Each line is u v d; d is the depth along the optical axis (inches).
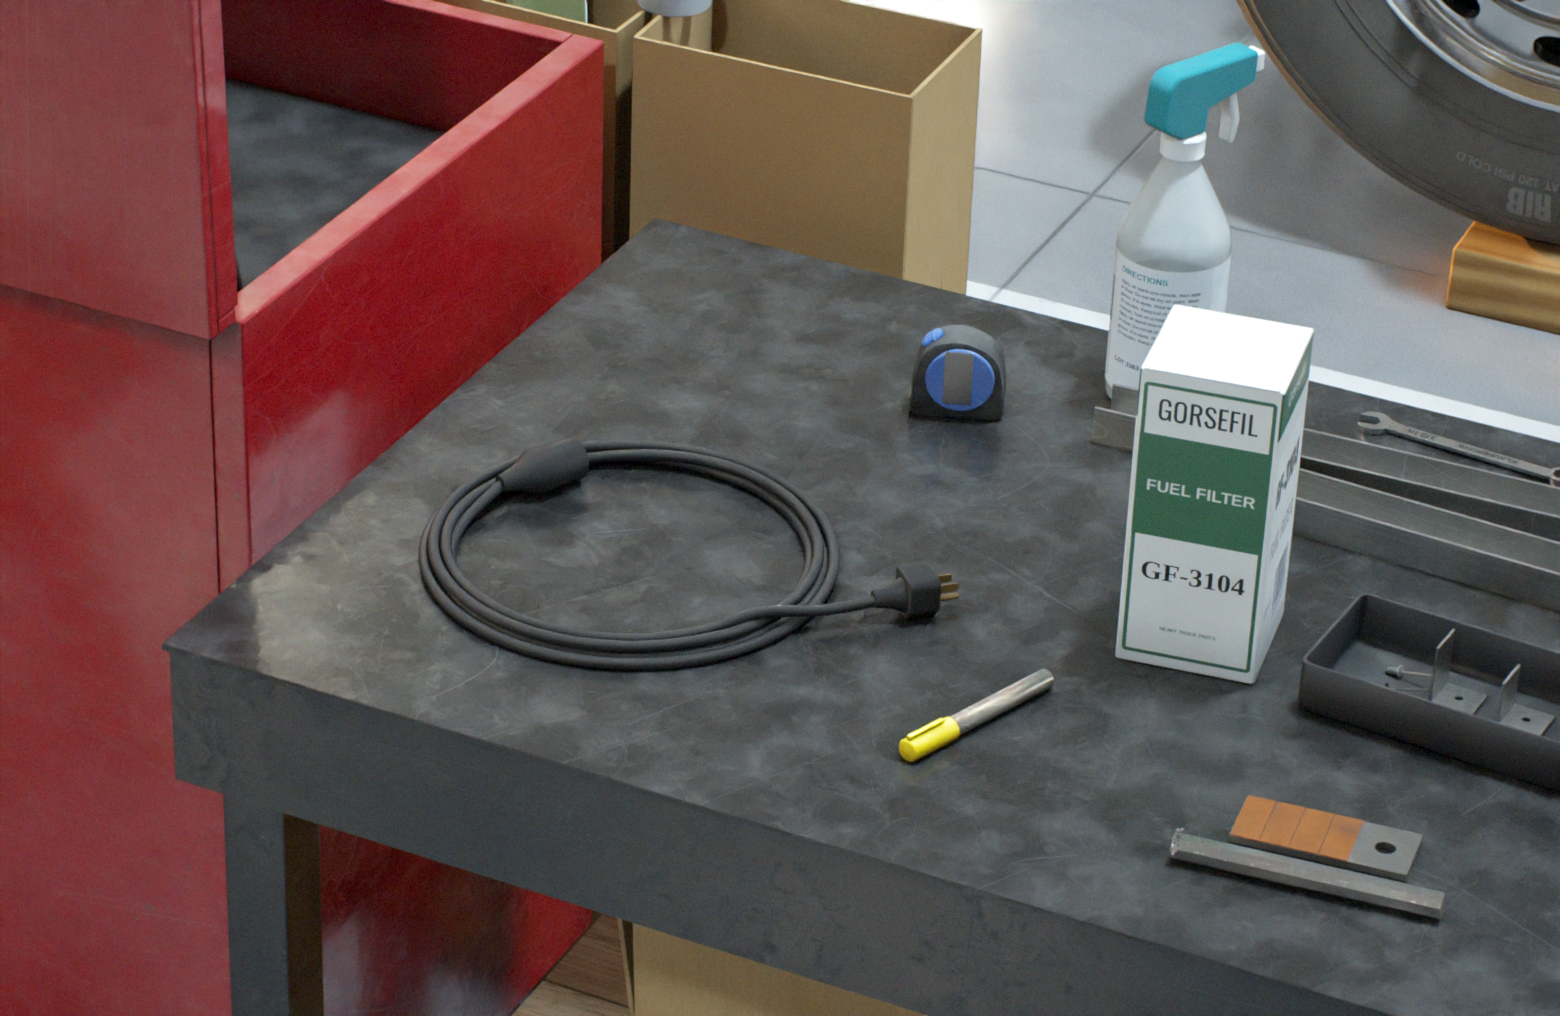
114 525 132.62
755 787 114.39
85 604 134.72
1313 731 117.54
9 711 138.40
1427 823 113.92
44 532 134.08
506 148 139.69
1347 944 109.18
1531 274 218.05
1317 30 218.32
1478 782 115.65
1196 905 110.42
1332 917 110.15
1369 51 217.79
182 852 137.85
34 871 141.31
